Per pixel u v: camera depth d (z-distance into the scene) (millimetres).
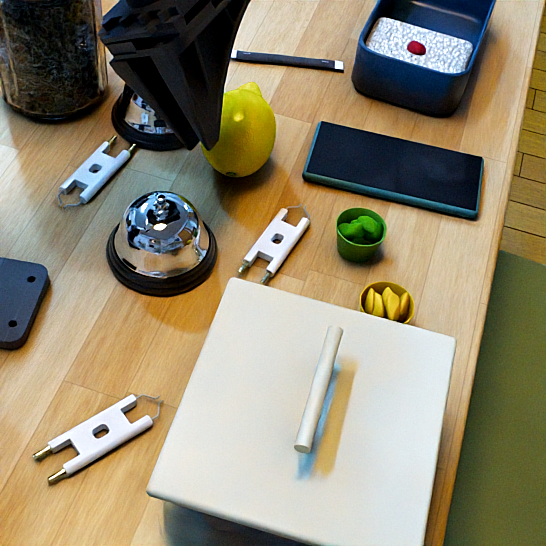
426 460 466
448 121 765
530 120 1860
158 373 576
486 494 810
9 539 498
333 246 660
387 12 851
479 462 830
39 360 575
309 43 819
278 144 727
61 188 666
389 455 466
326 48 816
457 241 675
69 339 587
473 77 807
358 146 719
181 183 689
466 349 610
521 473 827
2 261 611
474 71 813
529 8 888
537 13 883
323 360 468
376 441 471
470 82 802
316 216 679
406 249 665
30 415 549
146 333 596
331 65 793
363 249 633
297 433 470
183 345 592
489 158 738
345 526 439
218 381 486
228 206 677
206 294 621
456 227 684
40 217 654
